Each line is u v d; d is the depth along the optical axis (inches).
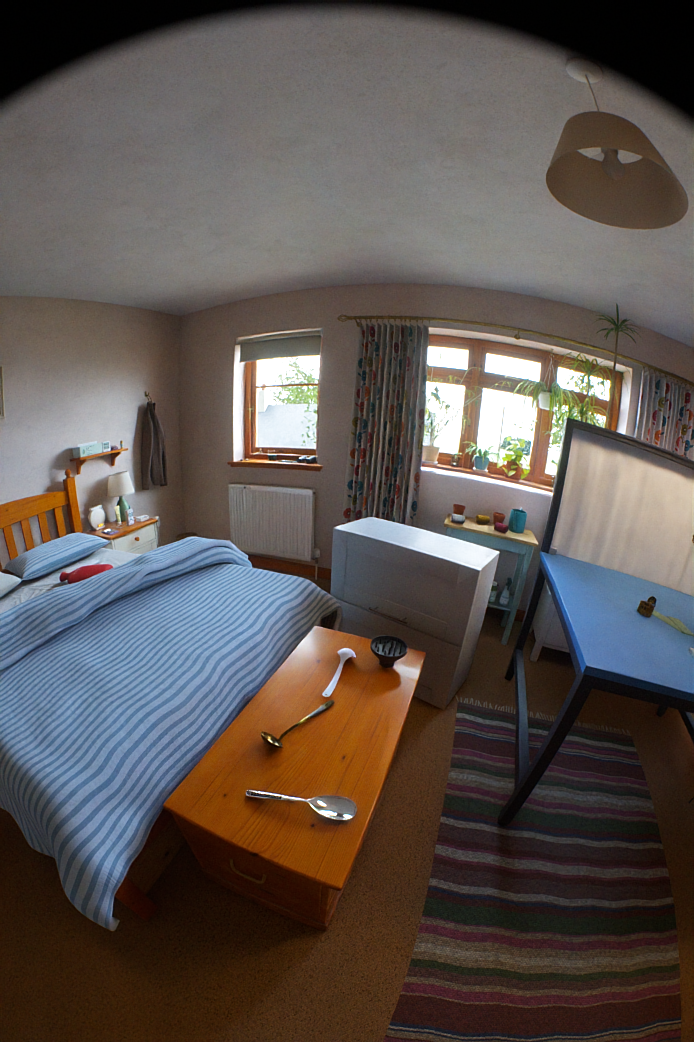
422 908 37.58
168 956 29.30
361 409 91.10
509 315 66.59
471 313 70.07
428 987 27.98
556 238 32.86
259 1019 24.28
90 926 29.78
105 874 23.46
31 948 23.81
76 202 21.10
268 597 58.79
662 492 50.14
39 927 26.85
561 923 32.48
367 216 39.79
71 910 30.76
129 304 73.67
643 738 61.15
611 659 33.27
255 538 123.21
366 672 50.25
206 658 44.03
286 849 27.87
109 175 17.99
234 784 33.44
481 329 71.49
